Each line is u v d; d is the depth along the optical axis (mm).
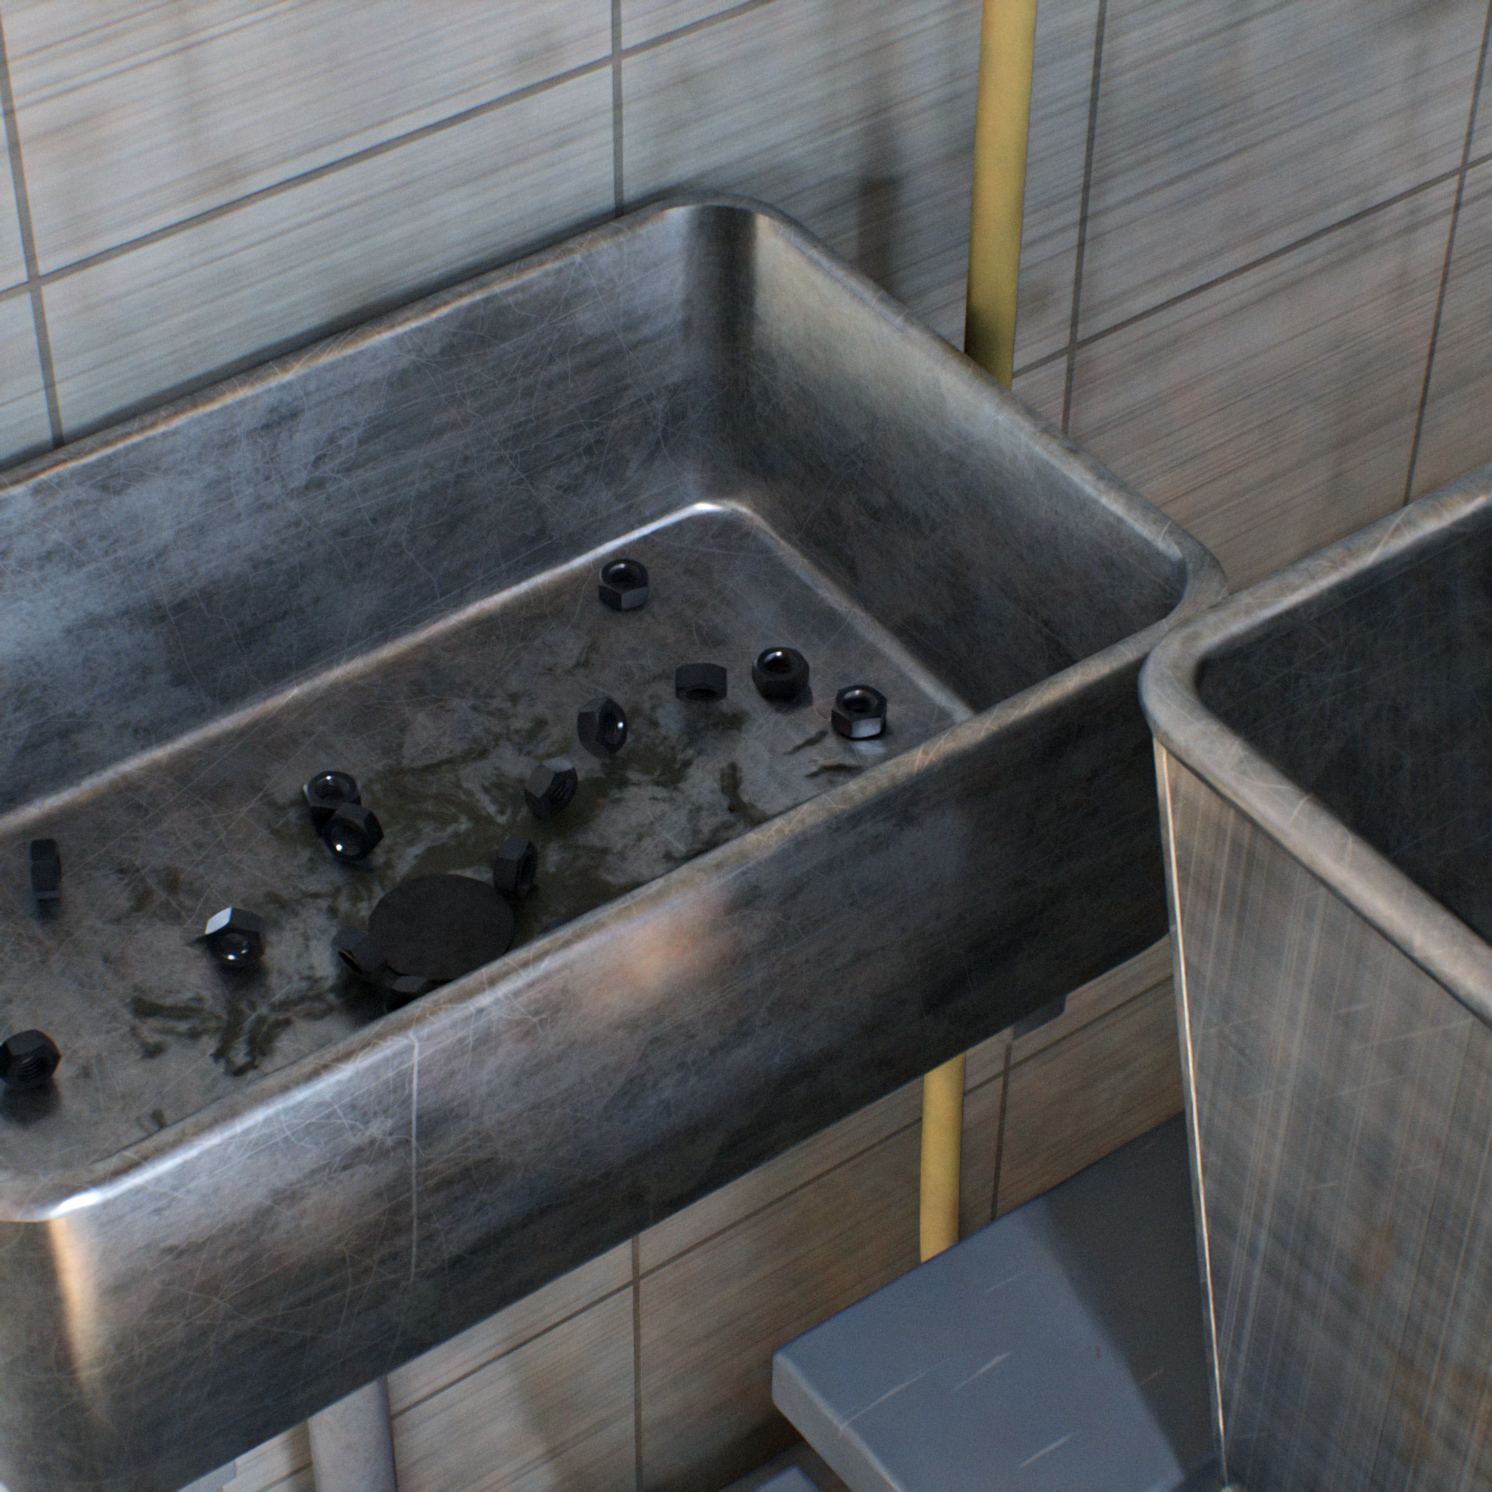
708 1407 1630
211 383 1093
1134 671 997
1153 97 1286
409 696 1164
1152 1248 1038
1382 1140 823
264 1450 1436
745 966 965
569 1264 996
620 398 1178
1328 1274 866
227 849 1113
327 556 1138
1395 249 1432
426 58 1071
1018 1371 1006
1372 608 856
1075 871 1038
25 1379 899
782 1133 1024
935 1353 1011
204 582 1112
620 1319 1541
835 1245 1615
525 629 1187
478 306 1115
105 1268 874
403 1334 967
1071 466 1058
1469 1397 837
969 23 1206
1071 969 1069
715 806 1129
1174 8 1265
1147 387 1385
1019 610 1110
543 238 1143
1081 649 1090
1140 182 1310
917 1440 989
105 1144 1028
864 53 1183
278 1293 922
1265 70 1316
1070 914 1050
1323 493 1503
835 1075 1023
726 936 951
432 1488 1528
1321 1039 827
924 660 1171
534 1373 1525
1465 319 1492
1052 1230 1043
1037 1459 985
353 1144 905
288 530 1121
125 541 1082
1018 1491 978
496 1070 924
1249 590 838
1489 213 1458
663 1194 1005
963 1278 1030
